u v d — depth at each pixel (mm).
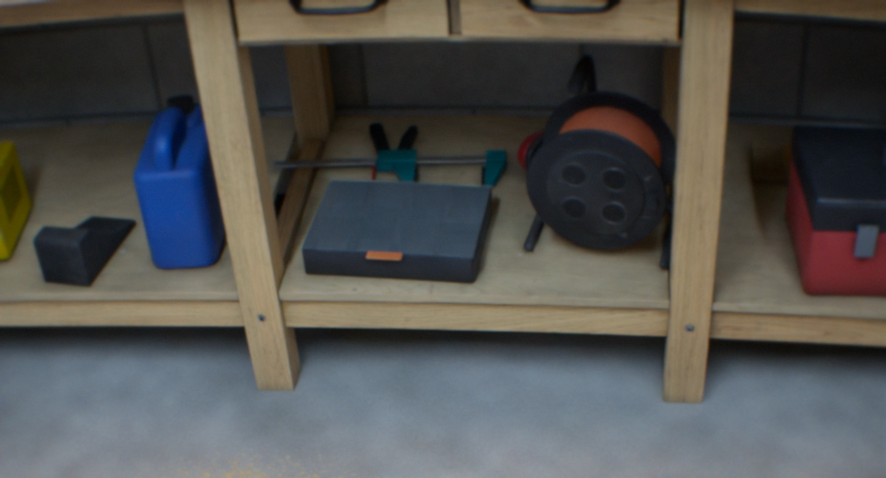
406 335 2528
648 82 2580
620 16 1816
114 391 2480
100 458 2356
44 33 2639
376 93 2679
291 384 2428
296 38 1905
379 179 2504
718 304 2183
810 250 2116
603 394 2377
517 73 2605
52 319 2399
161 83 2710
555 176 2162
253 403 2427
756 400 2340
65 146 2702
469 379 2429
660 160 2221
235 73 1962
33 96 2760
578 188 2166
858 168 2097
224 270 2338
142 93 2733
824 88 2527
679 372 2296
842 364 2392
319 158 2642
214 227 2311
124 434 2395
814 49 2466
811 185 2074
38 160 2673
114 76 2707
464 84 2639
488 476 2257
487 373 2437
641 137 2162
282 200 2882
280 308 2306
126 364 2533
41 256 2311
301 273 2313
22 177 2467
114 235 2386
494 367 2447
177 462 2334
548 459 2275
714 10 1787
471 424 2347
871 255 2090
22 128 2780
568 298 2216
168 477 2310
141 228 2454
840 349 2421
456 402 2389
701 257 2112
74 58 2681
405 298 2258
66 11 1921
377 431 2352
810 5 1773
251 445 2350
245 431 2376
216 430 2384
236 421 2396
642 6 1799
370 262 2262
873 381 2355
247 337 2357
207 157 2256
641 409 2344
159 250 2313
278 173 2547
